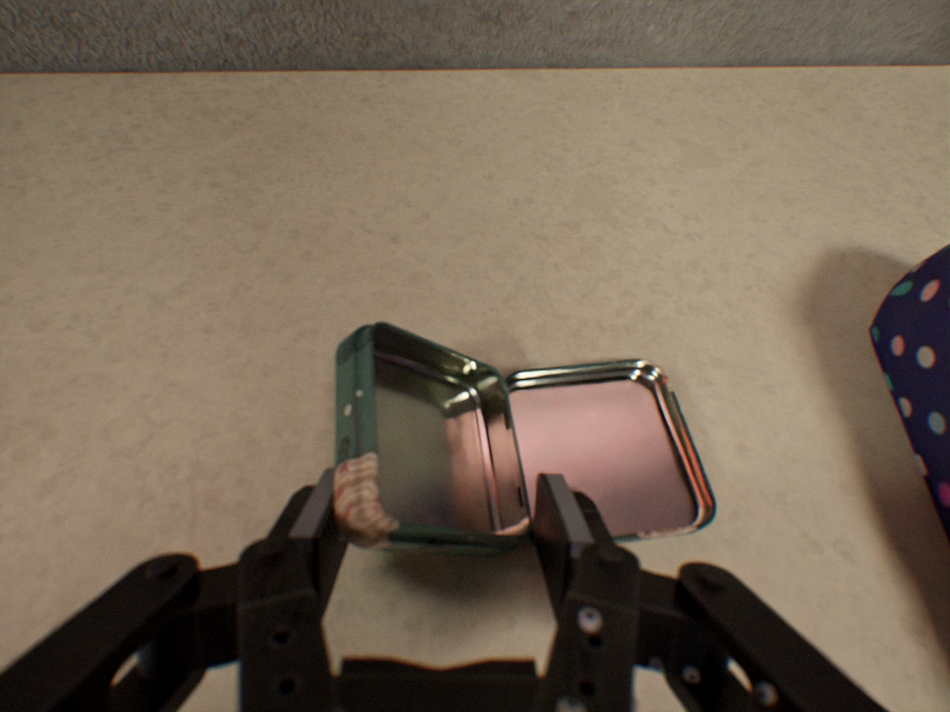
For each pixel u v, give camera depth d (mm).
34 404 176
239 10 269
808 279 235
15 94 263
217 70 292
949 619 161
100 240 216
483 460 176
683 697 100
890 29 333
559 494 135
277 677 69
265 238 224
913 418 191
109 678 79
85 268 208
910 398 193
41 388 179
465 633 148
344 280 215
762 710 81
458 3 282
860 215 263
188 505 162
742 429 191
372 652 144
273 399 183
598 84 310
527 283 221
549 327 210
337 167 252
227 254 217
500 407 178
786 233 251
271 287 210
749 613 92
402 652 145
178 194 234
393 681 77
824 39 332
